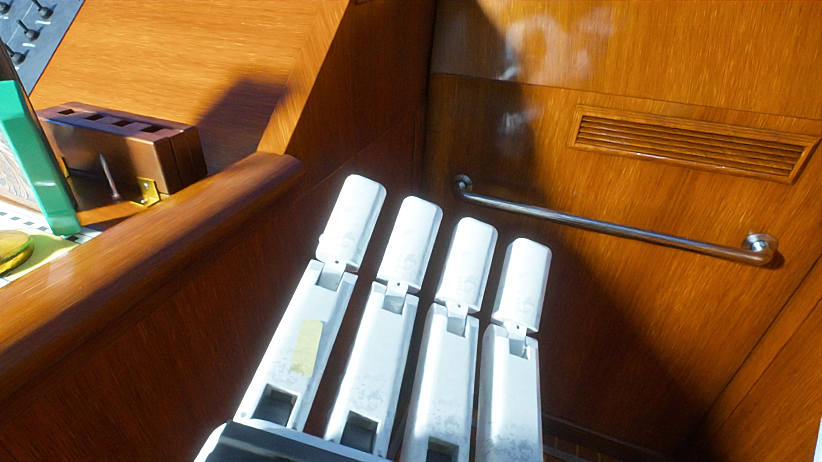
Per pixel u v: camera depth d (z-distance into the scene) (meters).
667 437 1.036
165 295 0.329
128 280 0.278
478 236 0.136
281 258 0.477
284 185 0.411
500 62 0.746
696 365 0.903
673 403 0.977
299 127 0.451
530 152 0.802
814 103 0.614
